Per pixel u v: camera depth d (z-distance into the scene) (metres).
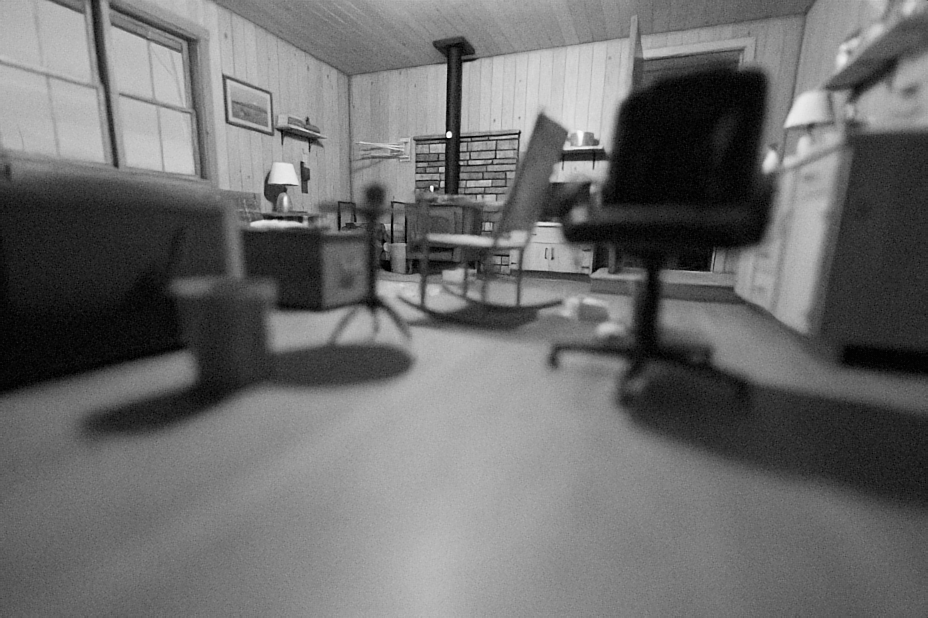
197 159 3.834
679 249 1.147
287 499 0.753
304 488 0.786
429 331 2.052
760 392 1.355
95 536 0.650
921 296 1.531
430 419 1.091
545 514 0.733
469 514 0.727
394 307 2.668
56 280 1.217
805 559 0.647
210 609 0.533
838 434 1.073
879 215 1.539
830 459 0.948
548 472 0.863
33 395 1.167
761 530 0.709
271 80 4.375
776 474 0.880
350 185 5.689
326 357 1.589
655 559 0.638
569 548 0.655
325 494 0.770
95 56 3.102
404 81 5.159
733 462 0.923
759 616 0.546
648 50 4.118
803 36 3.663
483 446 0.961
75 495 0.746
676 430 1.069
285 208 4.365
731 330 2.280
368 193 1.614
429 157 5.132
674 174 1.542
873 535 0.704
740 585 0.594
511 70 4.656
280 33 4.312
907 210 1.508
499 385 1.350
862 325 1.609
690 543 0.673
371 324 2.169
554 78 4.500
